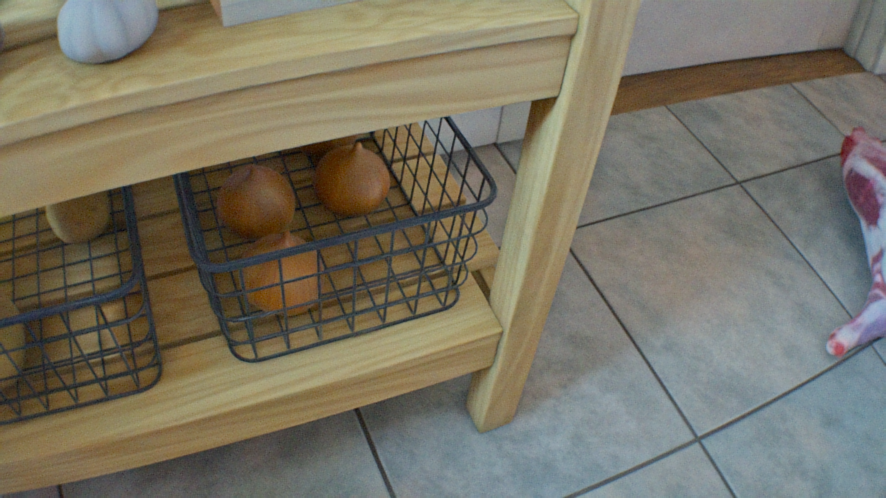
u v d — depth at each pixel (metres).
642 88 1.240
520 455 0.748
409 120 0.416
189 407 0.551
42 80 0.330
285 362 0.589
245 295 0.508
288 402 0.583
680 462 0.748
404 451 0.743
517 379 0.698
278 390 0.569
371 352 0.602
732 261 0.968
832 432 0.775
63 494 0.663
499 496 0.713
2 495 0.644
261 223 0.639
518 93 0.434
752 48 1.339
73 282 0.626
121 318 0.604
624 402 0.801
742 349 0.861
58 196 0.353
